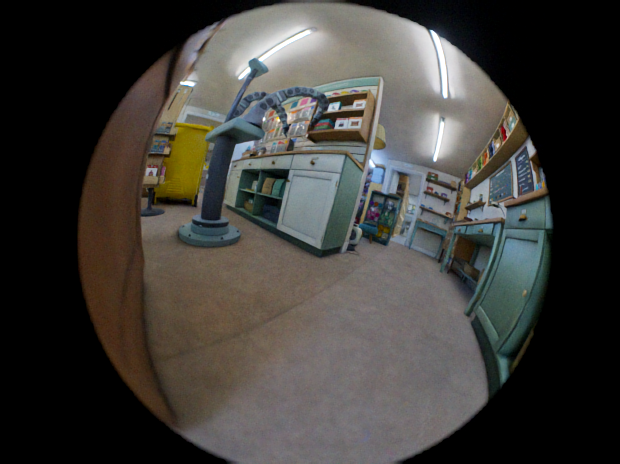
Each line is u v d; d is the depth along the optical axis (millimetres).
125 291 104
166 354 160
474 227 922
